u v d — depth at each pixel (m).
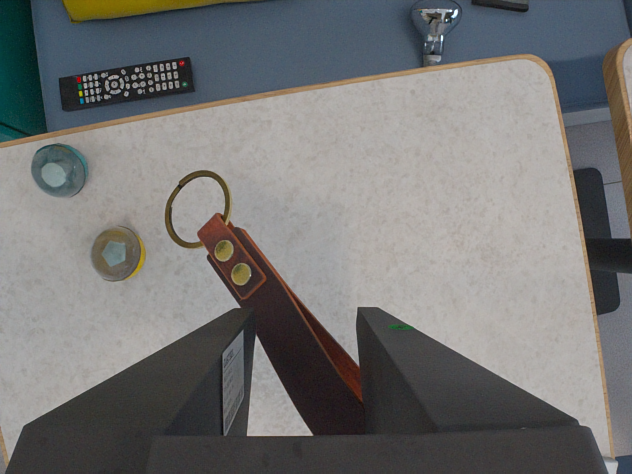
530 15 0.754
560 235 0.465
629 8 0.784
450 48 0.743
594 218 1.232
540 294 0.463
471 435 0.052
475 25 0.747
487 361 0.459
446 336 0.456
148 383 0.075
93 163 0.432
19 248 0.426
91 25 0.702
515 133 0.461
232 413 0.105
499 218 0.460
